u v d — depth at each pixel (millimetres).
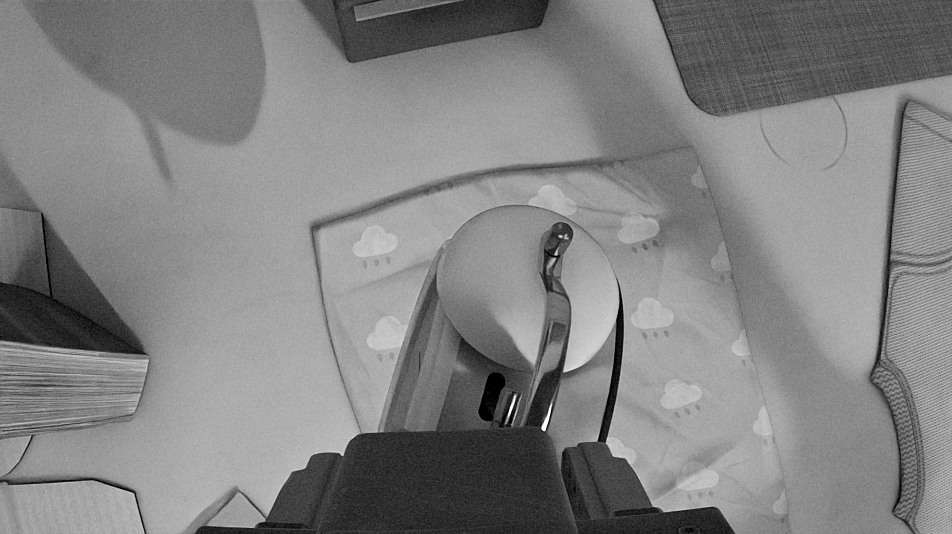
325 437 410
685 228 440
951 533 420
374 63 444
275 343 415
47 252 413
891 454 430
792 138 457
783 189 451
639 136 449
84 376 322
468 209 432
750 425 425
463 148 440
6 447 389
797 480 424
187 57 437
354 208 430
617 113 450
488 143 441
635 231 438
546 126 446
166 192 424
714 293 435
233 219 424
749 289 439
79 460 395
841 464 427
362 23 392
